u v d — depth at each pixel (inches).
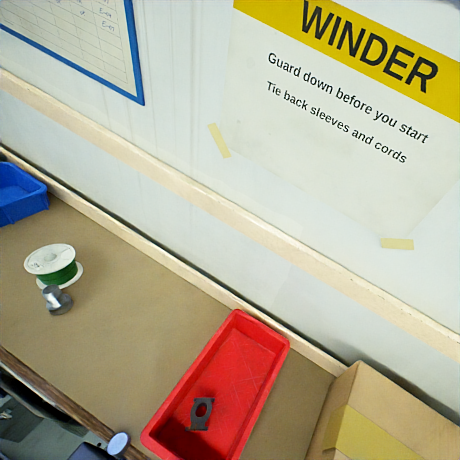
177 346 17.81
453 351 13.10
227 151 13.70
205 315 19.93
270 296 20.13
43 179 22.27
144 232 22.99
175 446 14.25
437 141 9.45
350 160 11.23
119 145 15.24
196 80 12.36
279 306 20.38
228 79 11.52
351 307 16.79
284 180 13.44
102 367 15.71
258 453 15.21
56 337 16.02
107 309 18.04
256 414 14.75
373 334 17.38
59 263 17.18
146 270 20.98
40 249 17.36
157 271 21.22
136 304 18.89
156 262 21.76
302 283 17.55
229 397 16.64
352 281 13.36
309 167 12.27
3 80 16.56
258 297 20.96
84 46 13.95
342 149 11.11
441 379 17.00
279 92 10.89
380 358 18.56
